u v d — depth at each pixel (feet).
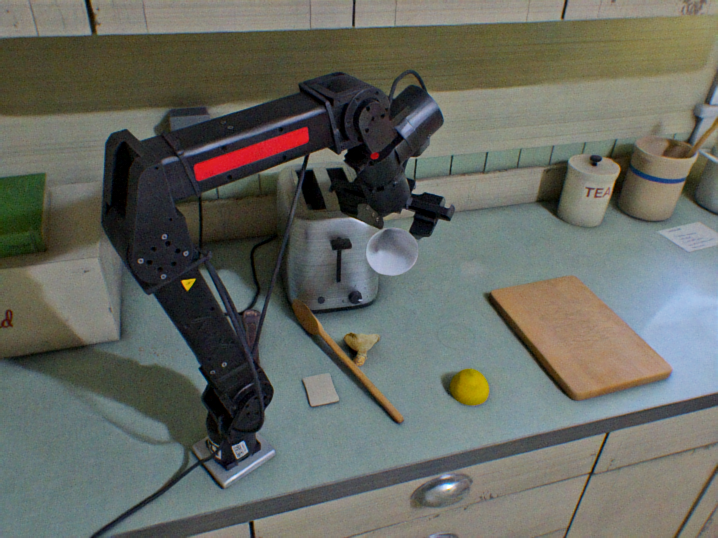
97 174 3.626
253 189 3.991
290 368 3.106
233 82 3.558
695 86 4.615
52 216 3.176
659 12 2.938
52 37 3.156
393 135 2.142
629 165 4.522
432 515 3.153
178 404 2.878
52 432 2.717
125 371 3.041
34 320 2.979
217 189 3.955
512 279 3.842
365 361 3.171
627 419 2.988
